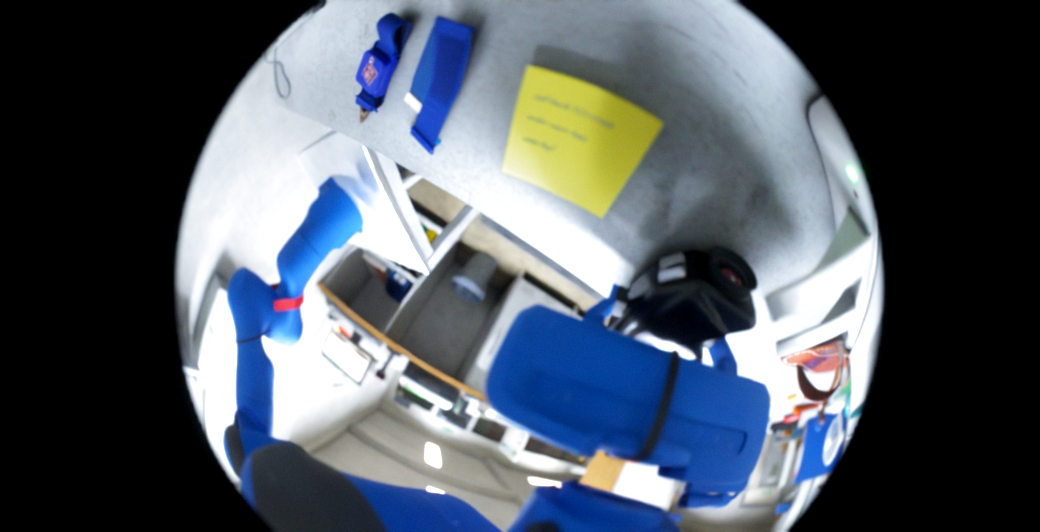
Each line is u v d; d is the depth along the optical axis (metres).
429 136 0.137
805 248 0.067
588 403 0.101
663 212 0.125
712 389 0.090
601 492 0.088
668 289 0.122
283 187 0.389
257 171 0.220
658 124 0.076
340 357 1.063
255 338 0.168
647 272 0.154
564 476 6.085
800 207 0.055
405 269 1.432
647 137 0.085
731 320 0.100
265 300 0.211
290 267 0.265
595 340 0.121
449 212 1.399
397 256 0.502
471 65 0.085
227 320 0.204
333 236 0.355
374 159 0.257
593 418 0.095
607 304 0.146
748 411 0.073
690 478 0.062
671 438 0.081
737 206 0.091
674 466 0.076
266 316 0.211
